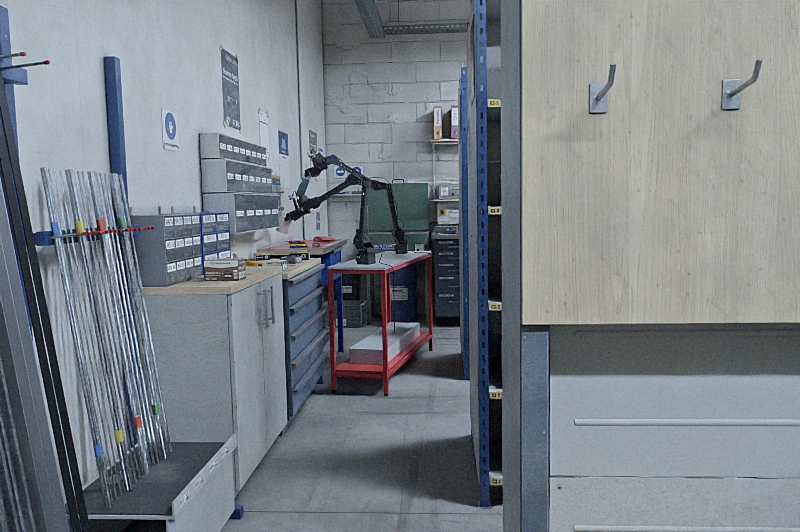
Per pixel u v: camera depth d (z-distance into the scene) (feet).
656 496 3.434
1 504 4.549
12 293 5.035
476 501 8.427
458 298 20.045
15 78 5.482
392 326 16.130
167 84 9.394
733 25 2.908
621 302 3.059
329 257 15.352
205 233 9.453
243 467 8.423
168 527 6.122
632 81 2.958
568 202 3.028
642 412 3.395
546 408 3.170
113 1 7.869
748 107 2.939
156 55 9.042
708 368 3.352
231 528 7.844
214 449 7.724
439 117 20.868
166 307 8.102
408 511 8.189
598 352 3.378
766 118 2.939
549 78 2.978
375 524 7.874
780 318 3.022
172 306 8.096
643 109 2.967
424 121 21.846
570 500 3.465
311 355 12.512
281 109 16.092
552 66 2.972
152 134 8.884
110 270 6.836
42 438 5.138
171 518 6.109
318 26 21.145
